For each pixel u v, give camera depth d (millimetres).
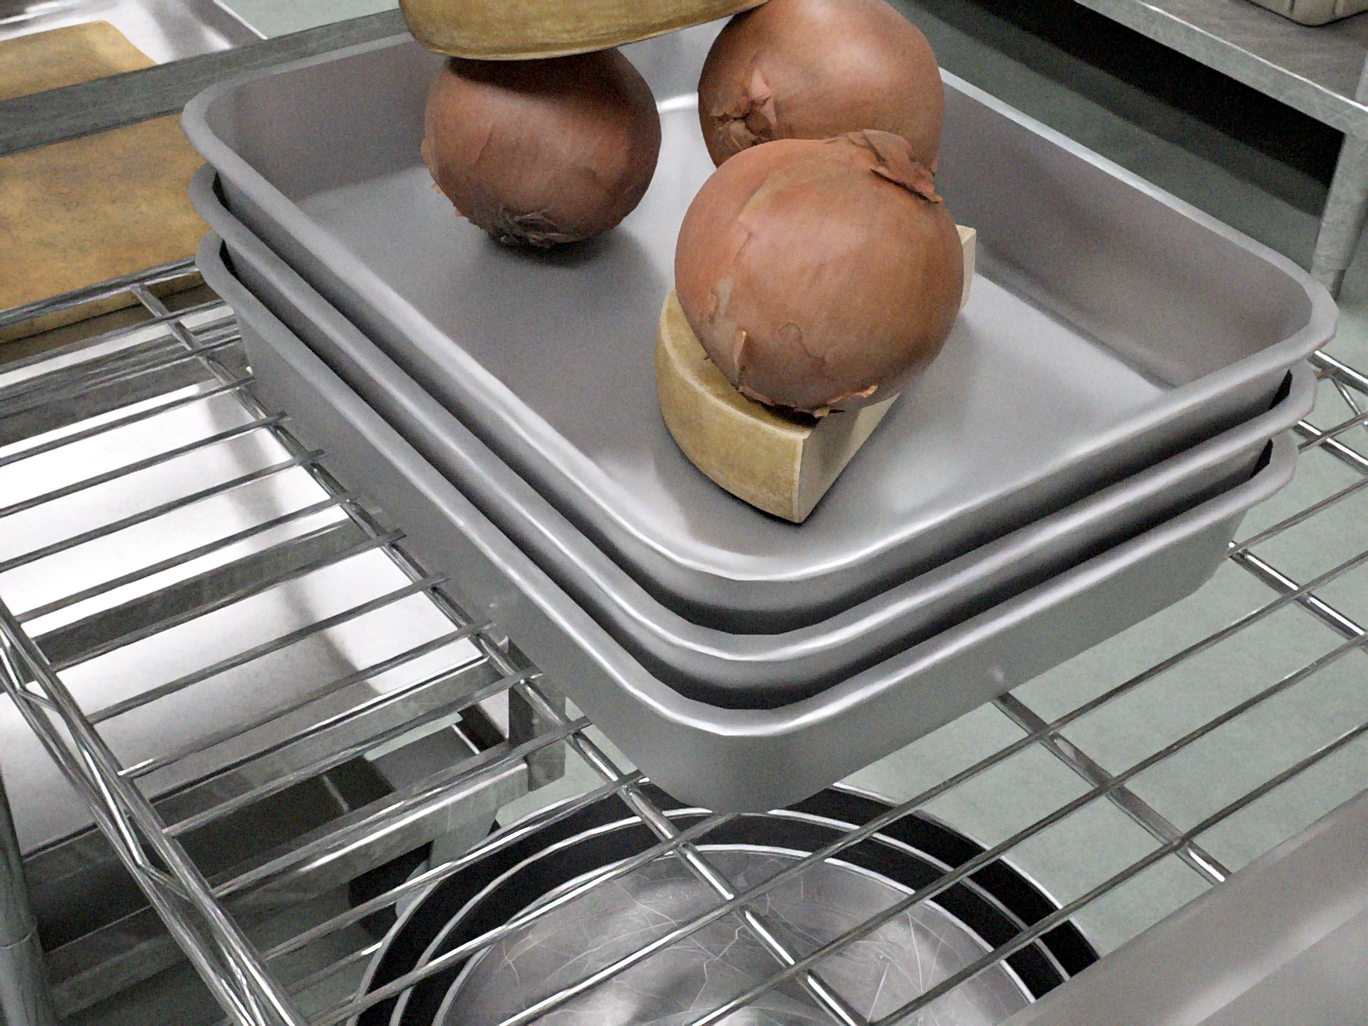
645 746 513
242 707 1066
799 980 485
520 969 882
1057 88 2185
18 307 697
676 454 562
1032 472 483
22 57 1066
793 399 505
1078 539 529
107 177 967
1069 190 625
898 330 490
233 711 1063
